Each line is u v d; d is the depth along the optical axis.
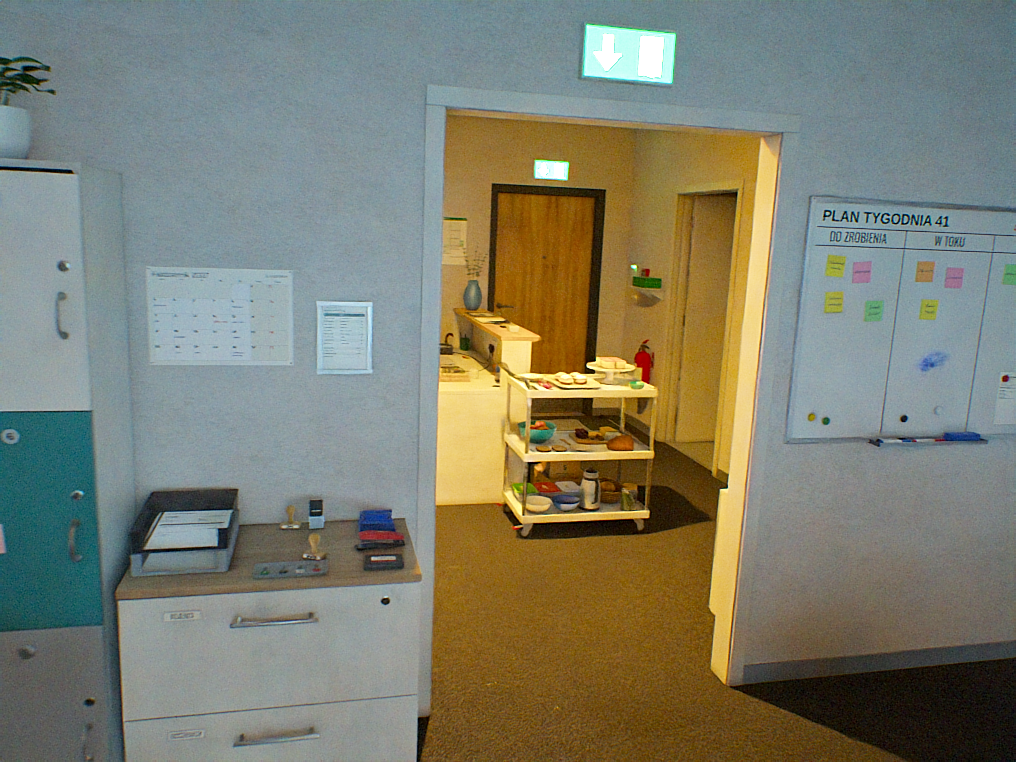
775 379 2.934
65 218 1.900
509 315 7.488
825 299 2.902
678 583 4.051
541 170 7.183
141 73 2.284
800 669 3.199
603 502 4.828
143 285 2.391
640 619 3.652
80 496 2.025
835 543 3.131
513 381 4.662
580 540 4.570
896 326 2.992
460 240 7.170
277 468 2.584
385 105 2.450
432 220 2.534
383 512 2.544
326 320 2.527
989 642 3.403
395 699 2.329
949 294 3.018
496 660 3.252
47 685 2.096
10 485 1.984
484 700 2.970
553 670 3.194
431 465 2.685
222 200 2.396
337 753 2.320
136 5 2.250
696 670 3.238
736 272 5.610
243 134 2.375
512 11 2.482
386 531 2.454
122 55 2.265
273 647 2.216
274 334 2.500
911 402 3.071
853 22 2.742
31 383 1.951
